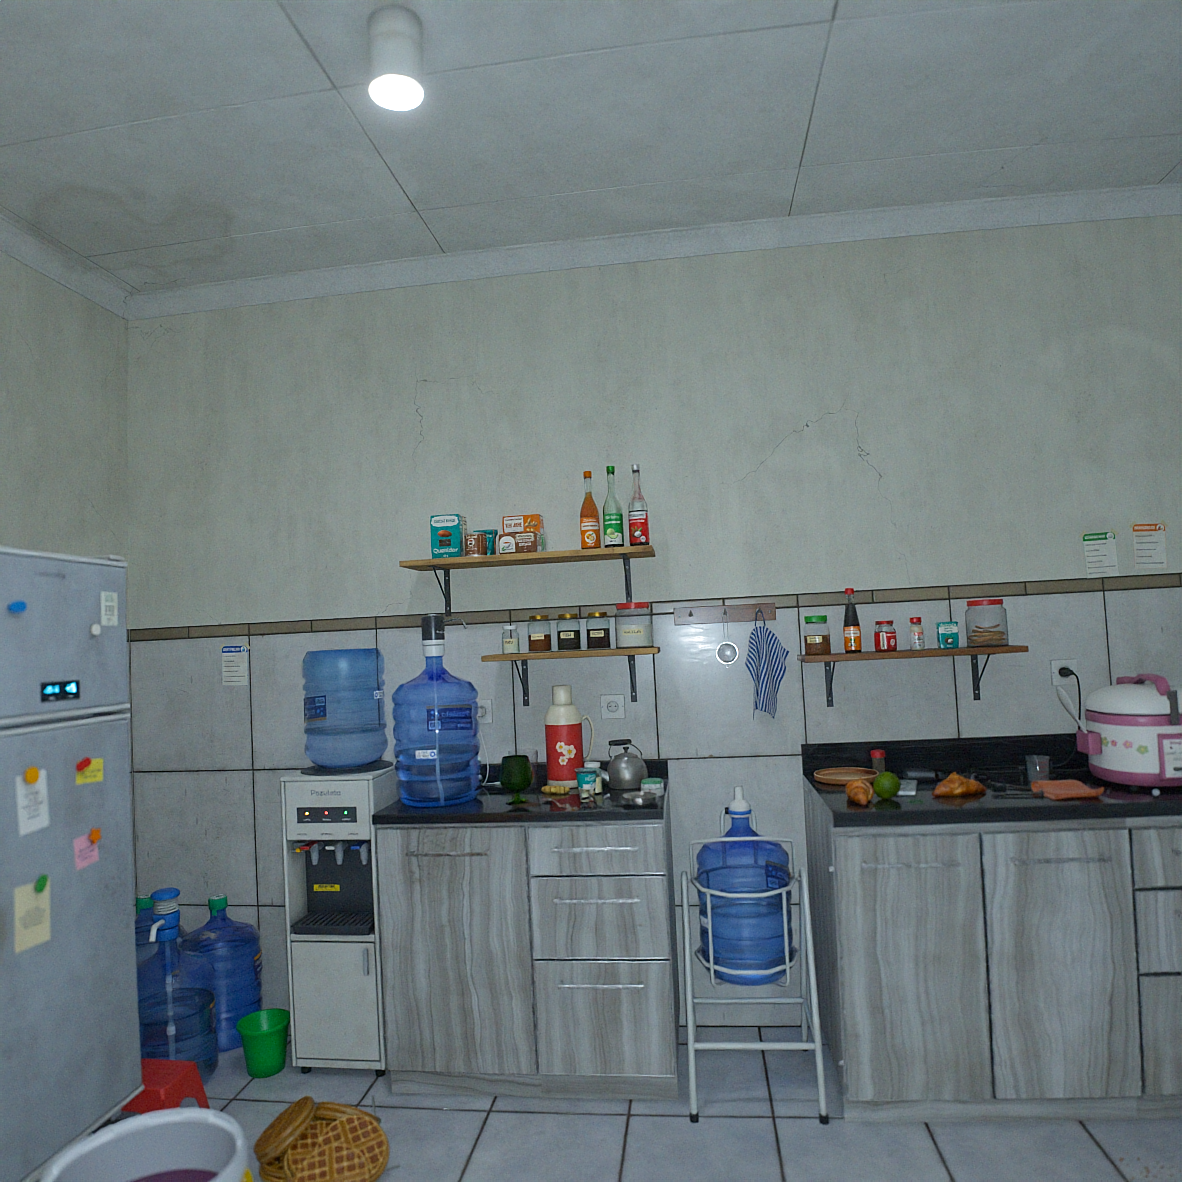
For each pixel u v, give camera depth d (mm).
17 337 2556
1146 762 2106
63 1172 1479
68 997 1819
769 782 2702
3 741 1695
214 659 2979
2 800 1681
